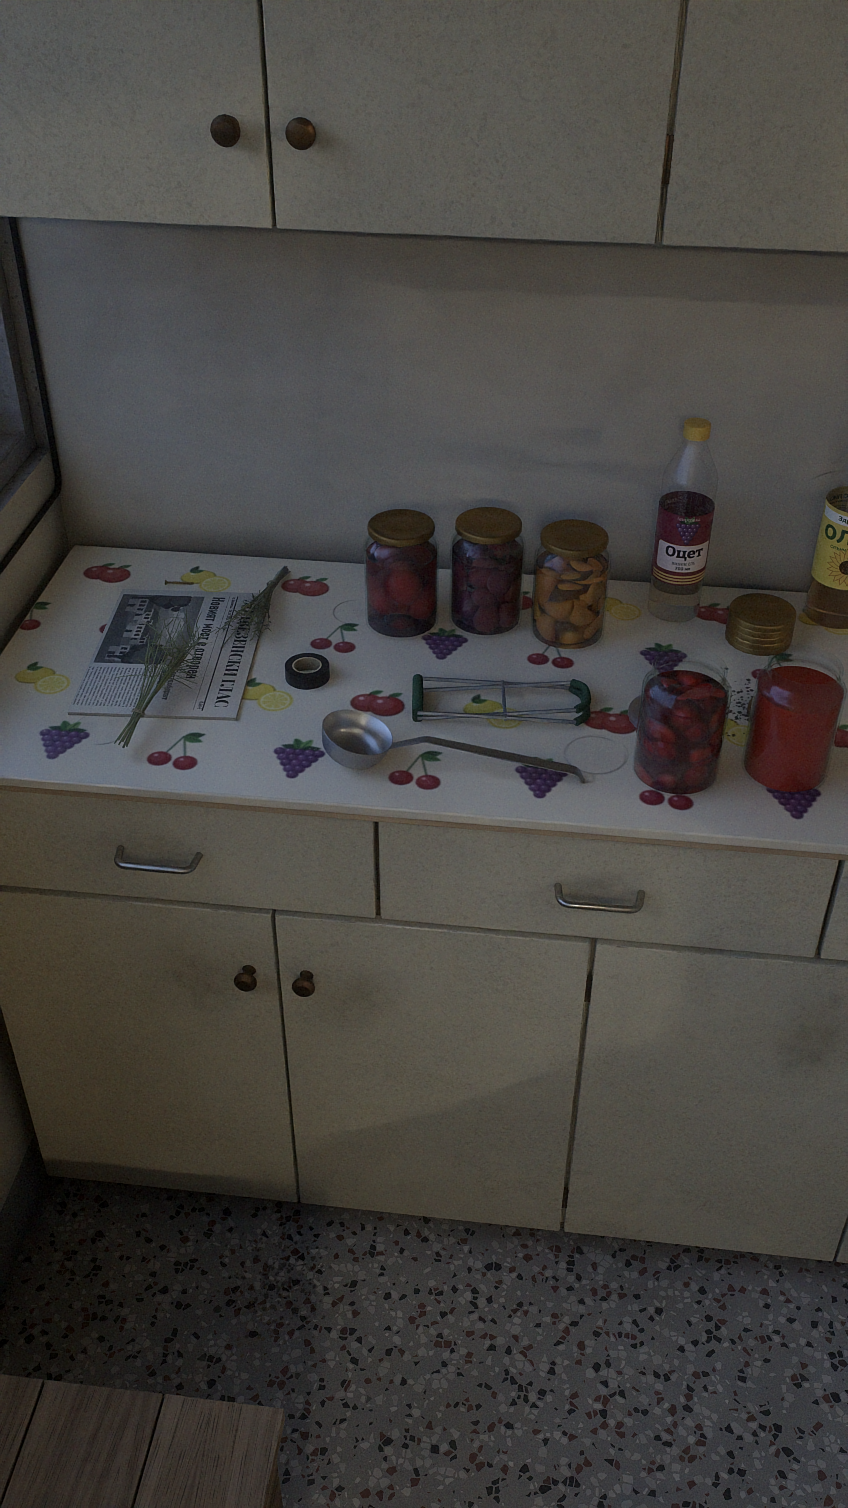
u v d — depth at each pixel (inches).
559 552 66.04
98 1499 49.98
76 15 50.77
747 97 49.72
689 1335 75.86
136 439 74.20
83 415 73.71
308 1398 72.94
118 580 74.58
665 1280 78.50
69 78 52.14
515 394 70.03
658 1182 74.14
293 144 51.58
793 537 73.04
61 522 77.48
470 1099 71.77
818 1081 67.61
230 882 64.10
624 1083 69.49
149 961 68.17
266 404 72.03
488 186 52.68
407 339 68.95
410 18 49.47
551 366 68.90
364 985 67.34
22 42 51.57
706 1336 75.82
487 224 53.55
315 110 51.76
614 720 64.49
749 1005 64.93
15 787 61.27
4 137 53.77
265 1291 77.83
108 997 70.26
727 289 65.53
